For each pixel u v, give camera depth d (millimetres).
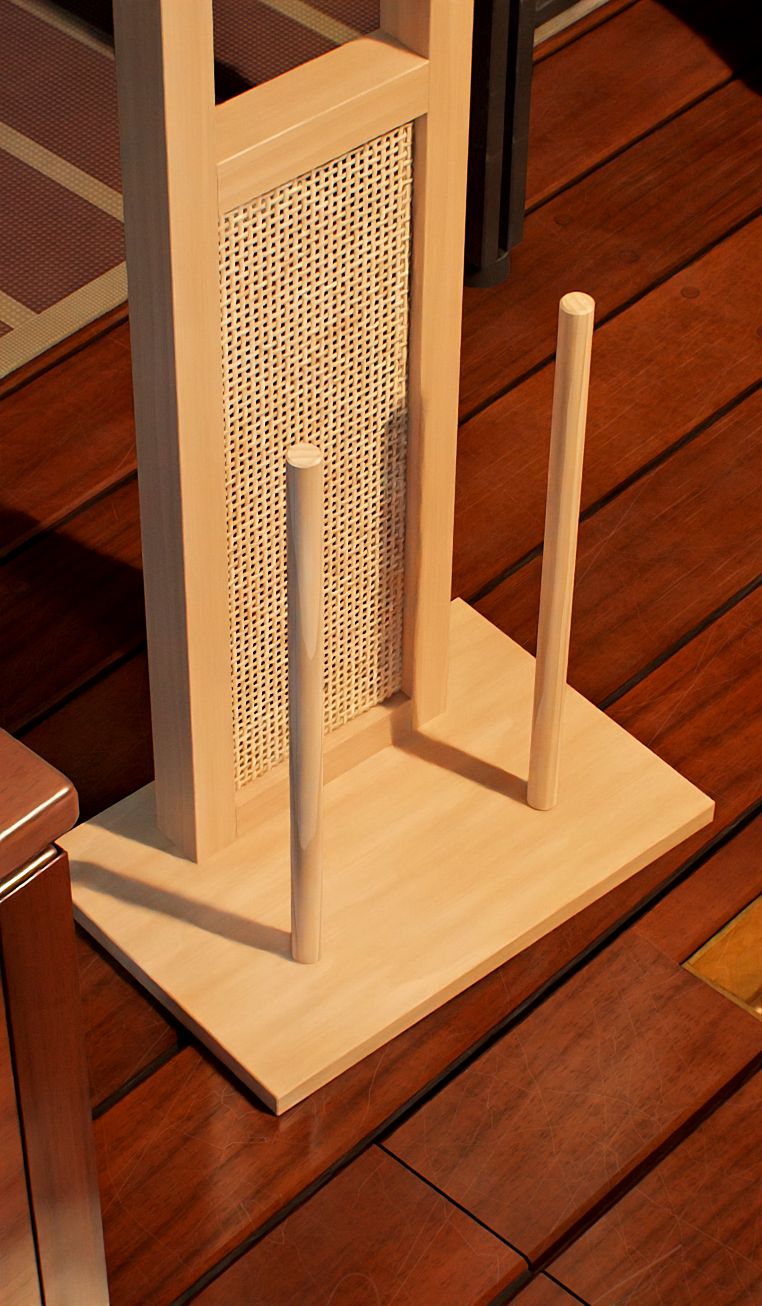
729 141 2113
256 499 1508
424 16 1383
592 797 1675
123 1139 1534
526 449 1891
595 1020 1590
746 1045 1581
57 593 1799
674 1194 1517
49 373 1933
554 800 1666
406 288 1494
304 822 1515
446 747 1699
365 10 2208
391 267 1477
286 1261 1486
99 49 2169
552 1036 1583
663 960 1618
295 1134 1538
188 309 1381
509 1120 1546
